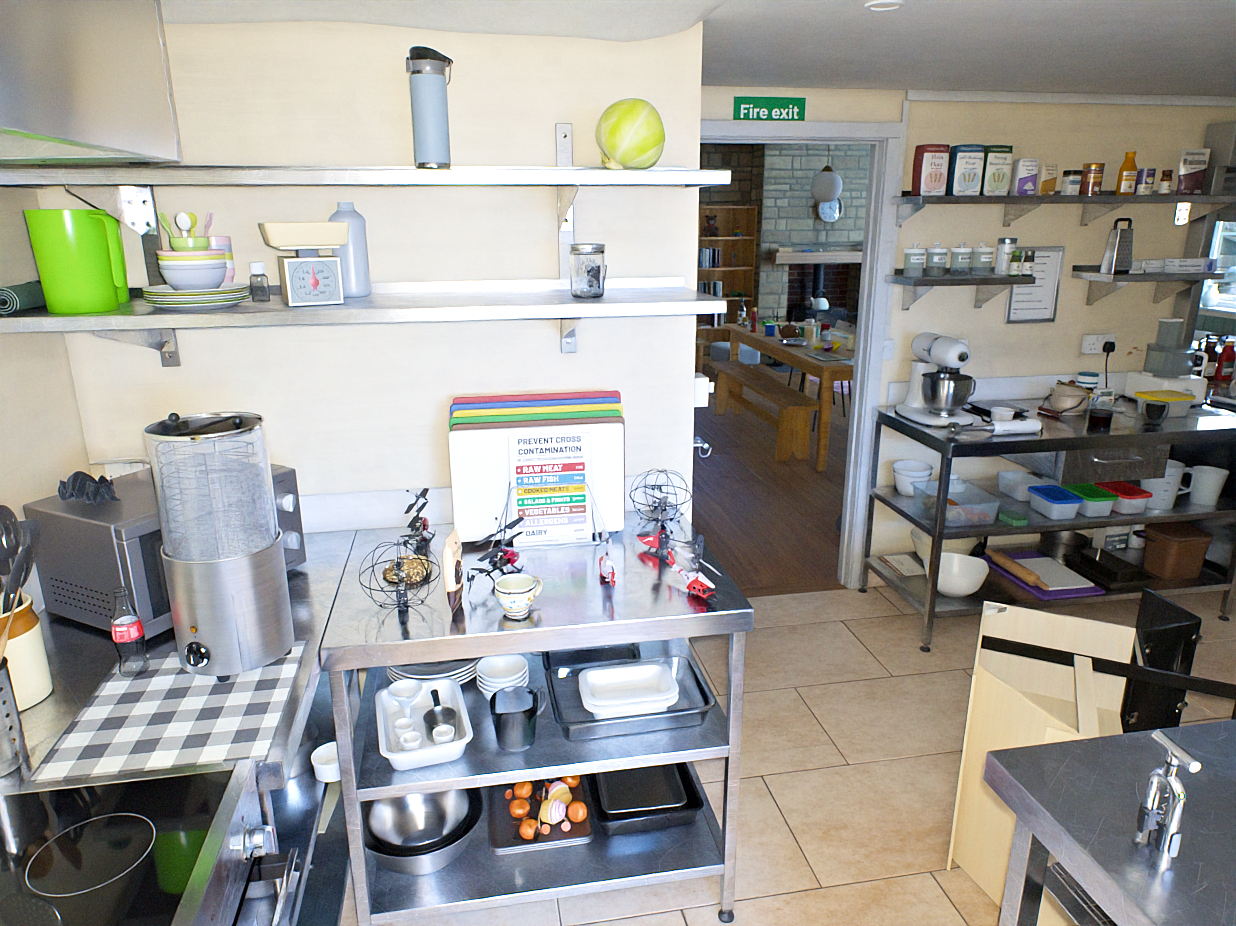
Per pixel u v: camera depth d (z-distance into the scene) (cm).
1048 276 370.6
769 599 388.1
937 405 336.8
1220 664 330.5
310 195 206.4
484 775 187.6
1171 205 372.1
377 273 214.4
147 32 133.5
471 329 222.6
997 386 381.3
